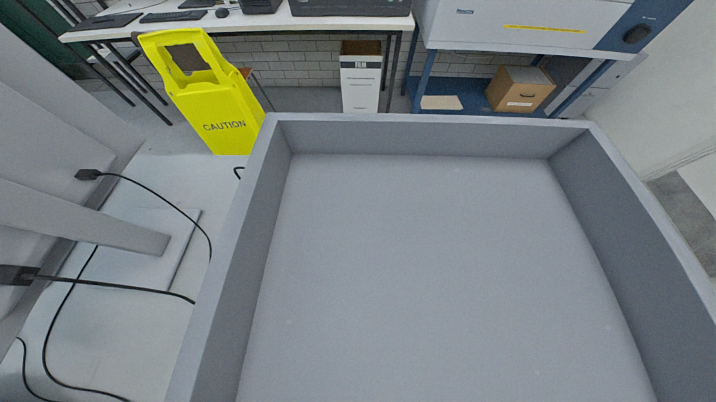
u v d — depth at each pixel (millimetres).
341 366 304
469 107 1540
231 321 277
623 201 339
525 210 430
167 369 356
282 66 1833
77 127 329
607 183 364
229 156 602
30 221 246
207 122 788
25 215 242
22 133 248
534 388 286
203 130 814
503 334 322
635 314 313
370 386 292
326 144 477
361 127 424
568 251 386
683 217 1207
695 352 241
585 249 387
